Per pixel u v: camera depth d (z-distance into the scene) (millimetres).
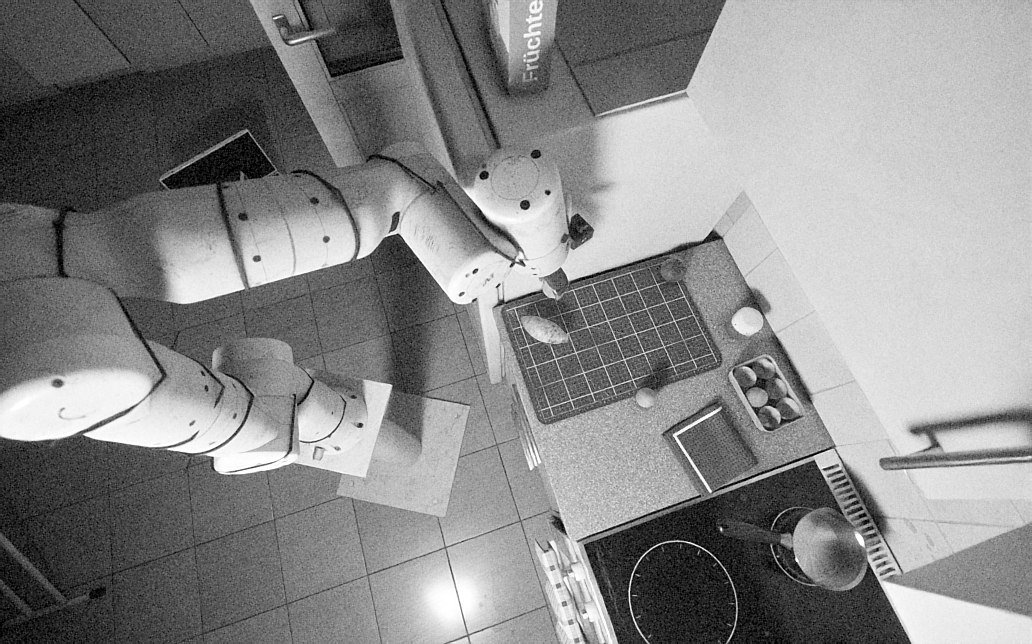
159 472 1845
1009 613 240
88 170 2325
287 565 1735
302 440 943
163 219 390
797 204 486
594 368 1049
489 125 656
